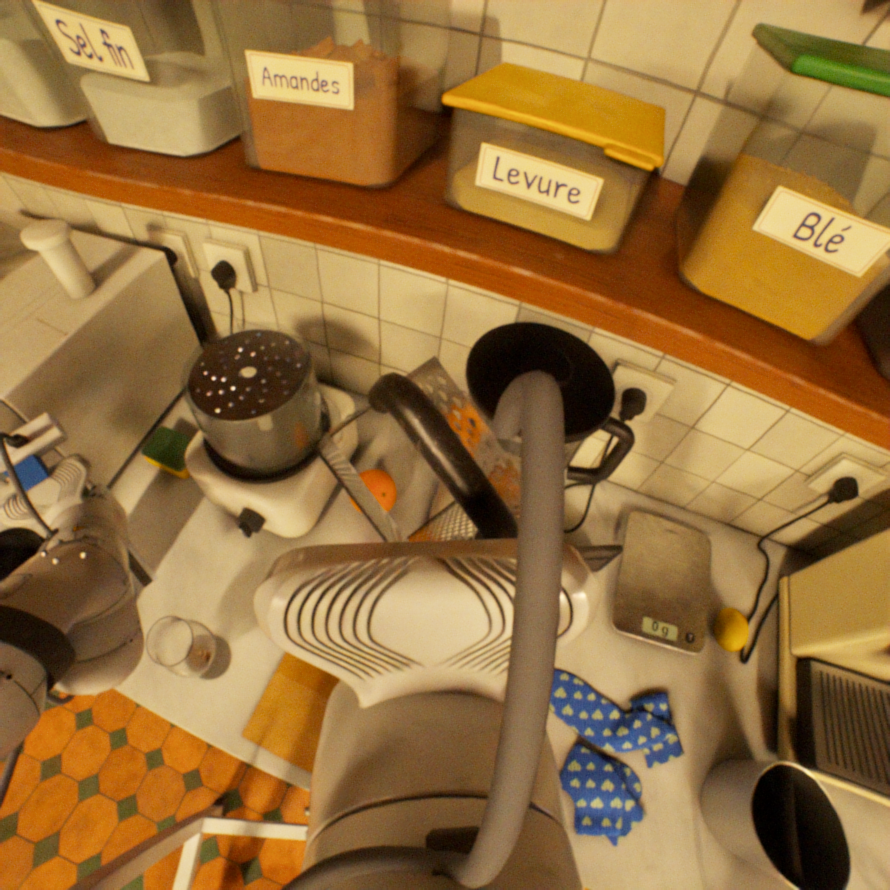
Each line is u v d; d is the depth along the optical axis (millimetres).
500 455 211
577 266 268
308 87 238
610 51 317
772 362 246
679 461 704
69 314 533
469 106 224
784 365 247
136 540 642
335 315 703
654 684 618
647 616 659
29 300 541
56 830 1015
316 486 637
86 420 587
